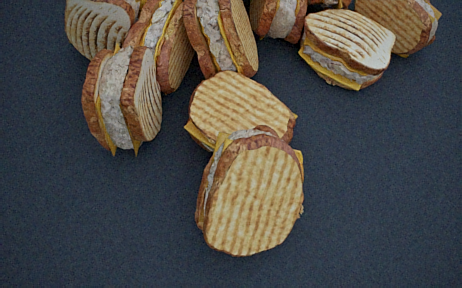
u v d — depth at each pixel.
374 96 0.509
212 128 0.412
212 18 0.411
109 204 0.432
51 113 0.479
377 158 0.470
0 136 0.463
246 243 0.363
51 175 0.444
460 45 0.560
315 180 0.455
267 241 0.369
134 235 0.418
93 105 0.360
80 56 0.520
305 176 0.456
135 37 0.433
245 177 0.339
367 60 0.463
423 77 0.528
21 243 0.407
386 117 0.496
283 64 0.525
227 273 0.405
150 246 0.414
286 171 0.348
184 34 0.456
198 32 0.418
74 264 0.401
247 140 0.336
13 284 0.387
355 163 0.466
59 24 0.544
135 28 0.437
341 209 0.440
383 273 0.410
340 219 0.435
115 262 0.405
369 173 0.461
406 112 0.501
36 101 0.486
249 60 0.445
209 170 0.374
